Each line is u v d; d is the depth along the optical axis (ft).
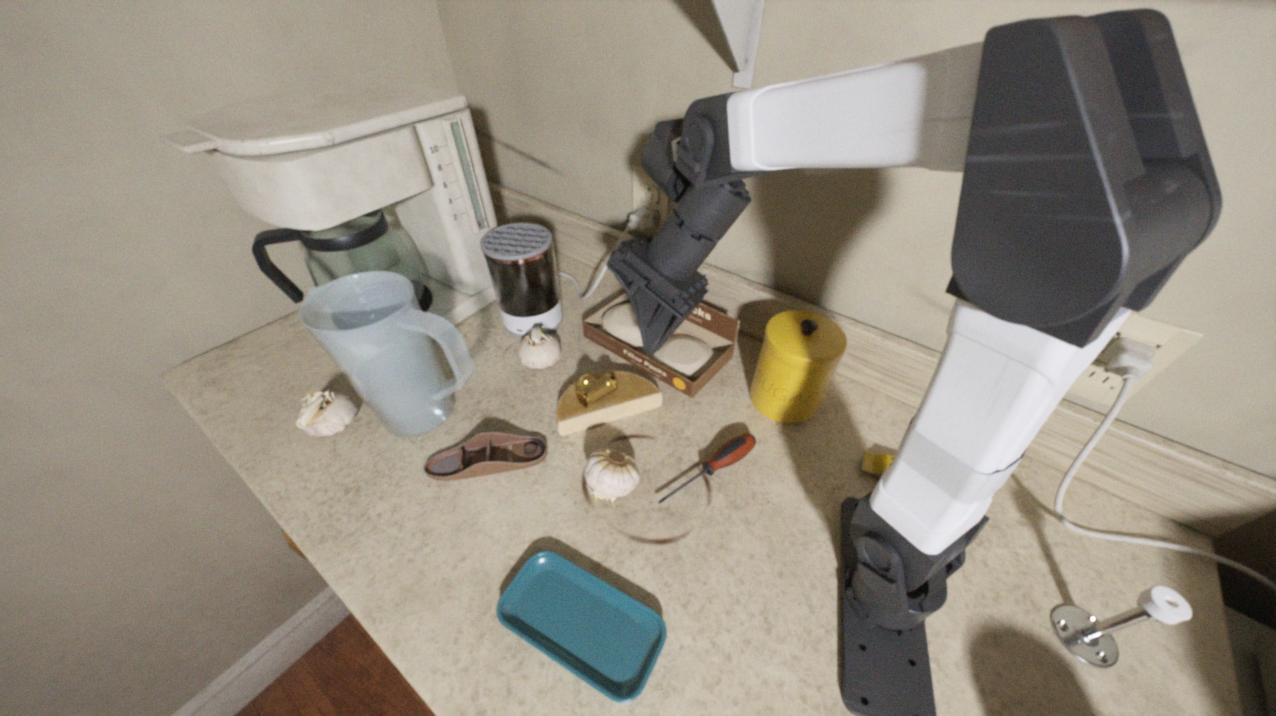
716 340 2.223
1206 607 1.429
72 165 1.738
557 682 1.256
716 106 1.119
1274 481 1.438
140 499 2.389
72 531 2.220
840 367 2.124
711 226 1.401
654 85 1.996
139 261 1.998
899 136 0.788
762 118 1.029
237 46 1.952
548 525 1.586
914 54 1.418
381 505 1.630
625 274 1.555
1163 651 1.338
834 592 1.442
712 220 1.388
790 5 1.536
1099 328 0.634
